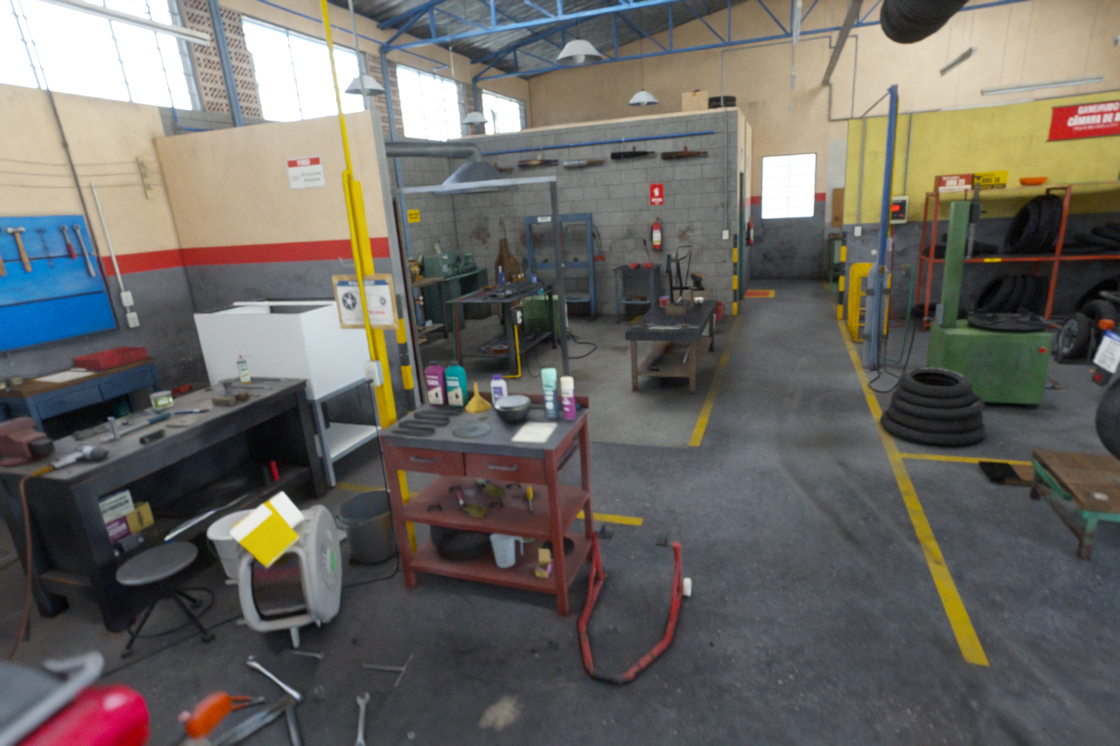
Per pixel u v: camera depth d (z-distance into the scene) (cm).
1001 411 475.3
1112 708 213.0
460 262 937.6
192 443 317.0
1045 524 321.7
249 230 507.9
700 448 444.9
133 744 108.8
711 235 869.0
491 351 678.0
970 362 477.9
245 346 405.6
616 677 234.5
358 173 457.7
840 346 691.0
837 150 1107.2
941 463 396.4
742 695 226.0
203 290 544.9
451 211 983.4
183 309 545.0
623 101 1205.0
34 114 435.4
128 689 116.4
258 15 611.8
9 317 419.8
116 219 488.0
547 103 1255.2
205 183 508.9
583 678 239.1
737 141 821.9
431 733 218.4
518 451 258.1
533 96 1260.4
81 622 294.6
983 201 733.1
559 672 243.0
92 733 105.7
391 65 820.7
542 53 1103.2
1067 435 425.9
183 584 318.8
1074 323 588.9
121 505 319.5
